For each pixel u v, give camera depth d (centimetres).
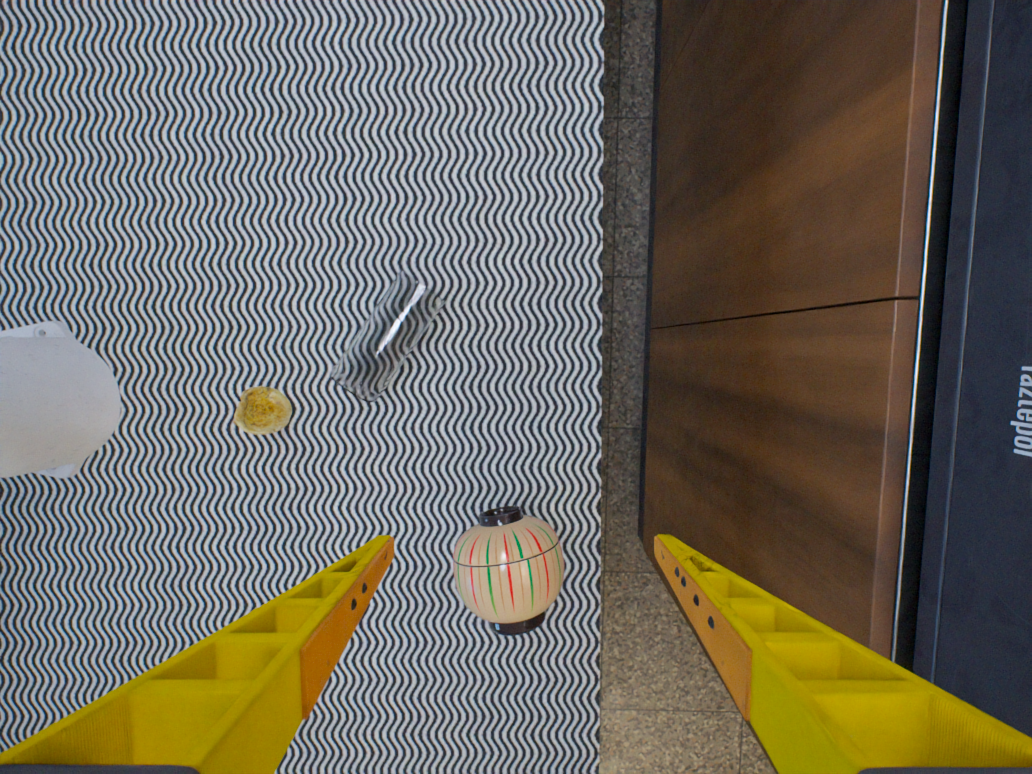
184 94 57.1
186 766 6.3
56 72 57.1
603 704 140.3
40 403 51.5
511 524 52.7
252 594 61.8
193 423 60.2
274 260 58.5
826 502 51.2
